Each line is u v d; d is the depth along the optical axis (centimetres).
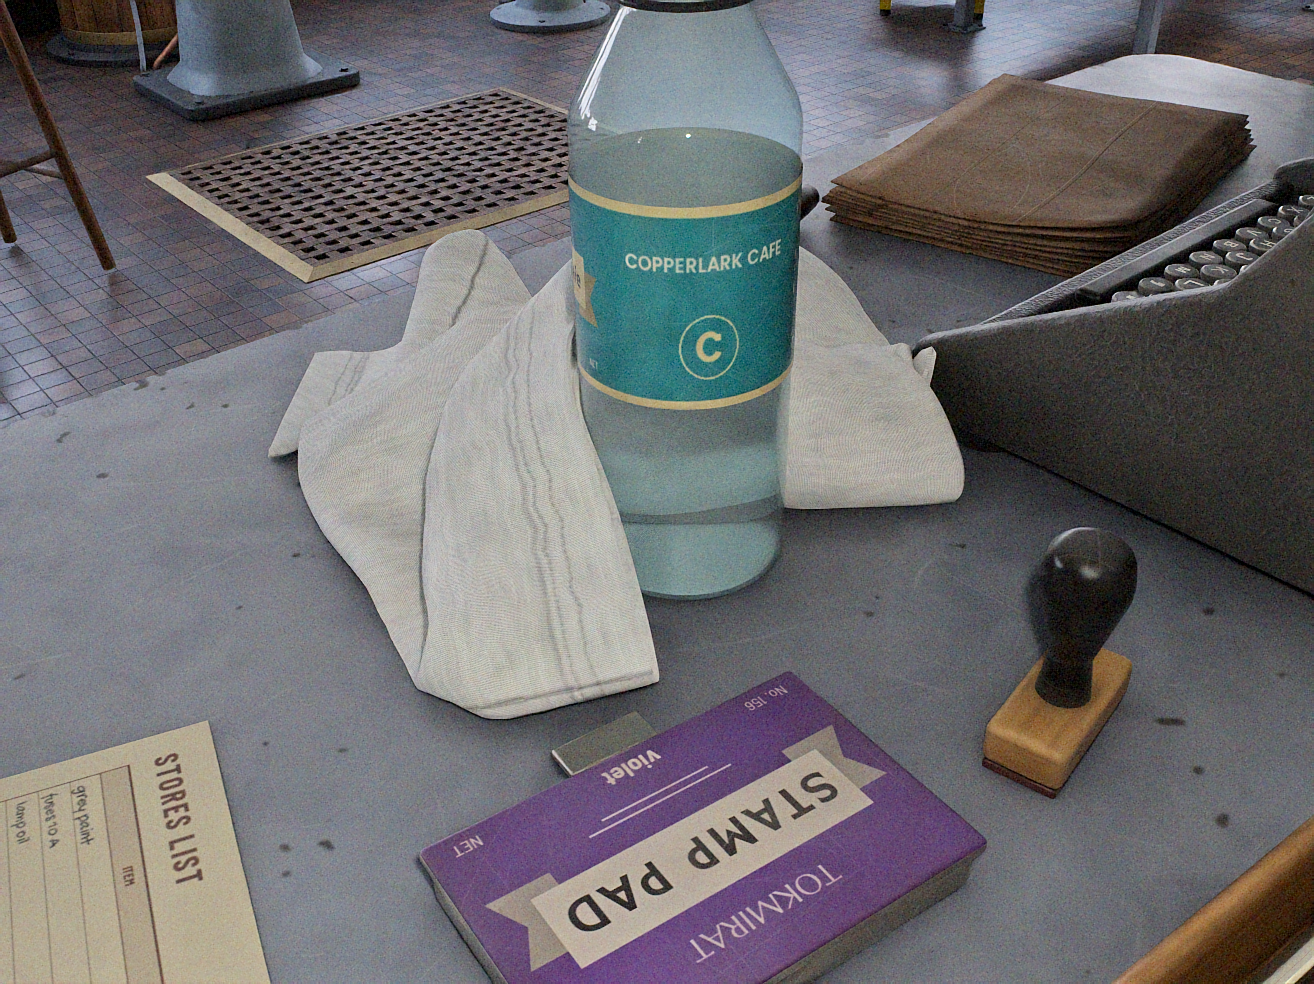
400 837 34.9
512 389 43.4
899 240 68.0
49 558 45.8
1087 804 35.4
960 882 32.7
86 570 45.2
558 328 44.9
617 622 38.0
